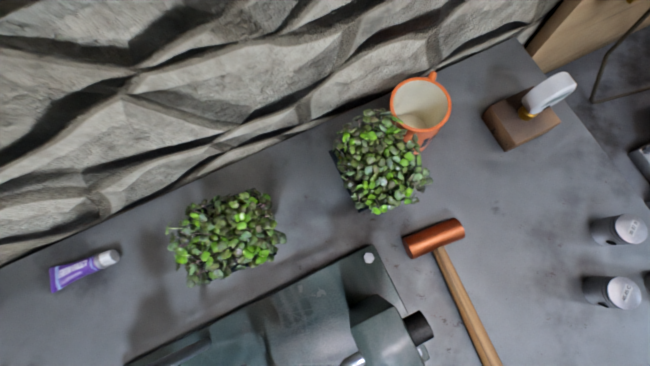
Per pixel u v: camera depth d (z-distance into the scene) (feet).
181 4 0.762
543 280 1.385
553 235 1.435
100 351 1.369
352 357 0.874
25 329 1.404
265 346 1.285
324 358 1.266
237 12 0.849
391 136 1.170
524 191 1.494
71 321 1.406
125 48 0.798
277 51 1.046
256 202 1.146
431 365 1.310
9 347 1.386
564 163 1.524
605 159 1.523
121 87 0.898
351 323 0.895
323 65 1.224
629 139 2.165
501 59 1.691
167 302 1.414
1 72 0.717
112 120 0.994
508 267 1.404
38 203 1.201
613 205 1.462
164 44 0.837
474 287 1.387
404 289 1.394
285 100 1.322
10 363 1.368
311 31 1.034
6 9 0.616
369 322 0.842
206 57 0.937
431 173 1.534
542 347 1.314
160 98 1.001
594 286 1.306
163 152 1.266
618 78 2.293
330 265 1.365
